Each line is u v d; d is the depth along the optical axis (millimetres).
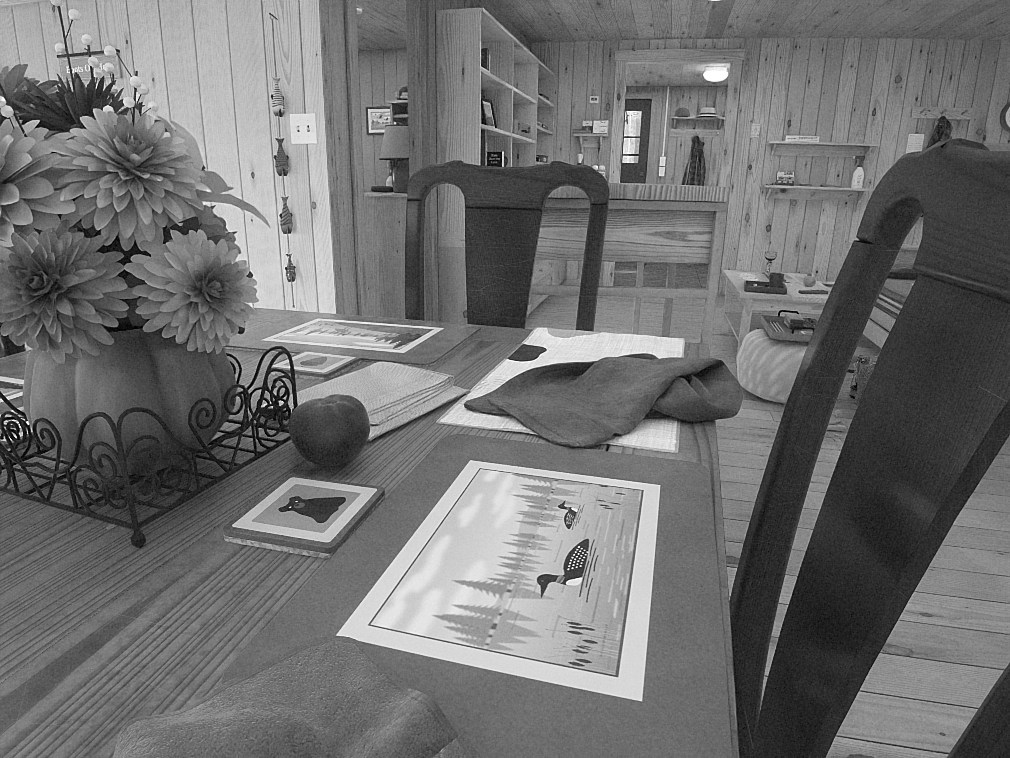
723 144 5424
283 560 389
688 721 268
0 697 276
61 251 334
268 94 2485
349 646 307
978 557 1724
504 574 371
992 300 350
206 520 432
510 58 4118
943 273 396
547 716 271
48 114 383
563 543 404
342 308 2742
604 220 1234
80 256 344
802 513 1967
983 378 335
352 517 424
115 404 413
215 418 450
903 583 361
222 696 273
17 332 335
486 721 268
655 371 653
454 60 3476
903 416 404
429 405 641
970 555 1735
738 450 2432
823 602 452
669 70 6769
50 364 412
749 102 5275
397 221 3895
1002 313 337
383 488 464
